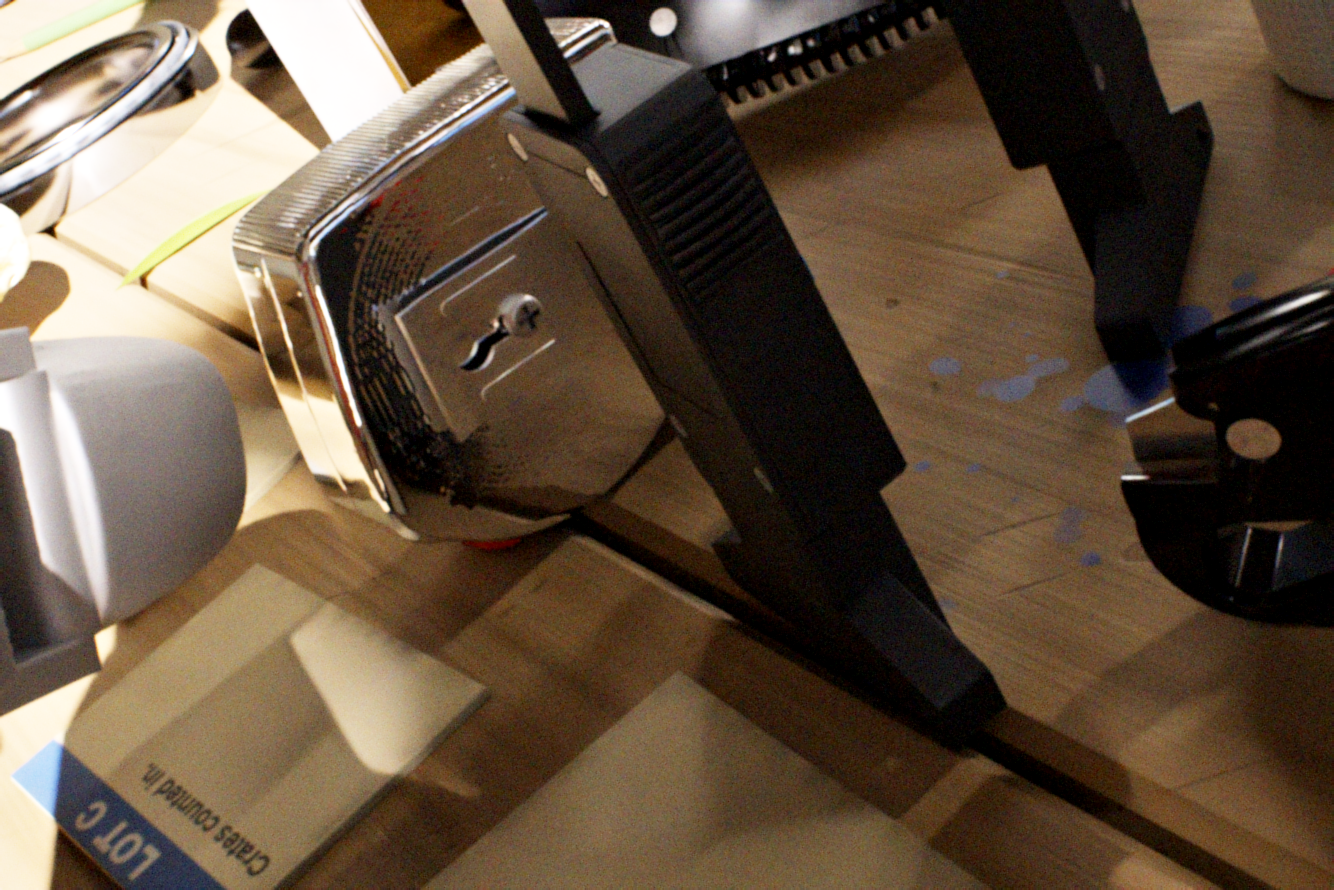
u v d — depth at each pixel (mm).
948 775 235
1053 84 275
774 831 237
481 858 259
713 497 306
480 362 300
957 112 372
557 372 308
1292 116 316
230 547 368
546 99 217
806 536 236
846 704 253
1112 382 281
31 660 141
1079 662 240
